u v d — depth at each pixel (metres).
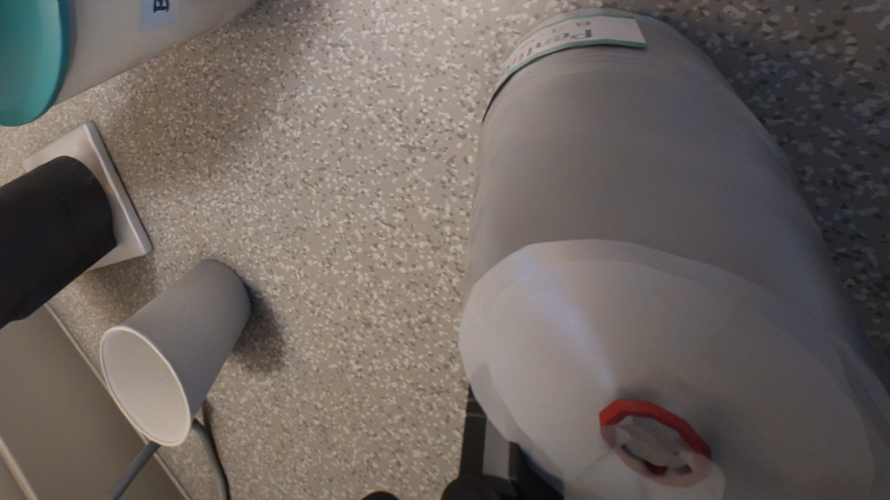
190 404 0.298
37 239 0.381
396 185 0.296
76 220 0.409
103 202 0.432
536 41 0.207
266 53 0.331
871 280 0.194
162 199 0.413
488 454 0.108
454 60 0.266
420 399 0.312
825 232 0.199
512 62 0.206
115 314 0.479
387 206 0.302
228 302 0.358
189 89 0.375
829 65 0.190
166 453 0.472
